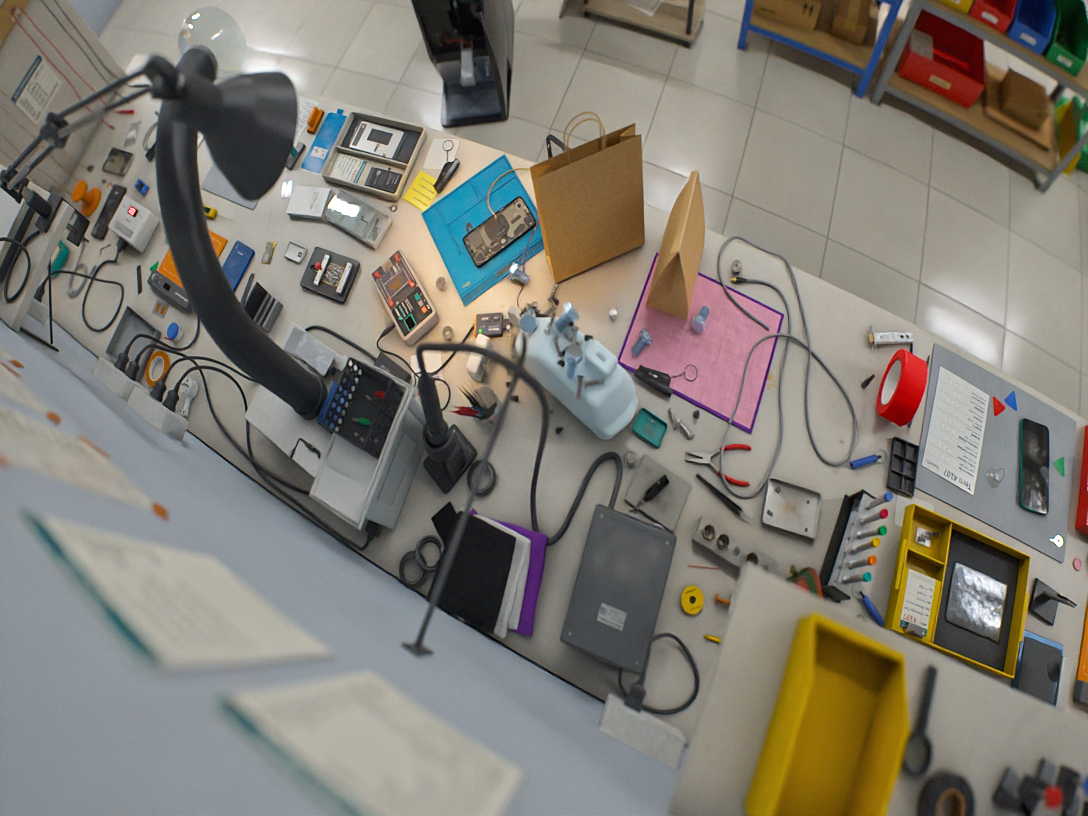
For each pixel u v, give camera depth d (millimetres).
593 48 2321
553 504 1045
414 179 1285
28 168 654
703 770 487
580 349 920
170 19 2899
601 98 2240
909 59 1882
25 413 449
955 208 1917
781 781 411
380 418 904
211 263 739
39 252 799
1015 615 853
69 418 559
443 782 317
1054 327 1736
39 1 1223
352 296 1222
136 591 296
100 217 1426
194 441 1120
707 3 2326
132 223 1347
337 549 978
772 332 1073
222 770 205
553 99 2269
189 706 233
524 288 1171
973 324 1789
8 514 259
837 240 1944
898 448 980
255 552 595
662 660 947
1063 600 788
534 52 2356
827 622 472
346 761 275
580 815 385
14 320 769
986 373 990
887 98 2085
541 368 997
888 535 945
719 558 978
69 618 222
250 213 1335
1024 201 1885
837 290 1082
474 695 567
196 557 433
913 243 1902
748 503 999
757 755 484
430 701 469
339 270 1231
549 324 967
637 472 1033
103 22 3024
